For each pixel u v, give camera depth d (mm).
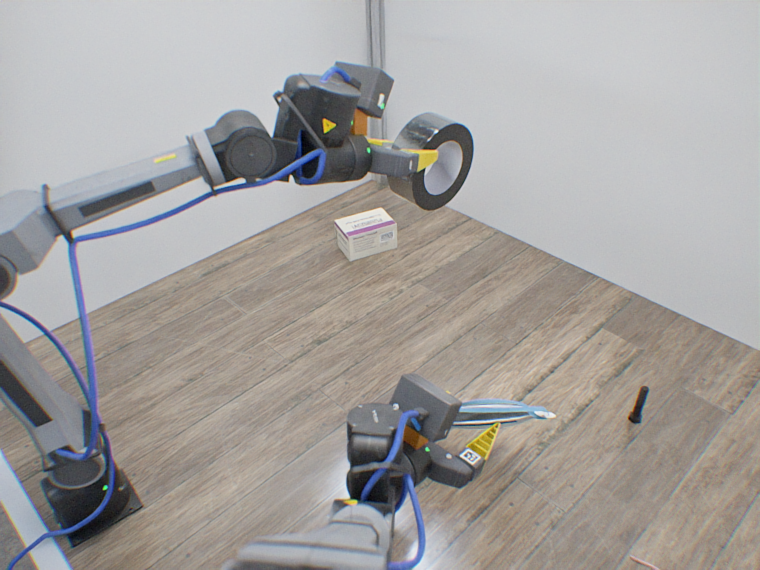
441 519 818
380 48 1368
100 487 787
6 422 966
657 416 947
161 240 1217
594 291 1192
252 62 1188
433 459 689
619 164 1088
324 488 860
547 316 1137
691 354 1051
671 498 835
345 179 706
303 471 882
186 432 943
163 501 849
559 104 1121
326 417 960
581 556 774
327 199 1491
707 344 1069
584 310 1148
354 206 1466
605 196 1137
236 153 612
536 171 1225
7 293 587
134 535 810
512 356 1057
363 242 1276
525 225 1308
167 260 1247
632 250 1147
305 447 916
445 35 1237
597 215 1168
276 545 364
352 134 700
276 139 623
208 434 939
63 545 801
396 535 802
